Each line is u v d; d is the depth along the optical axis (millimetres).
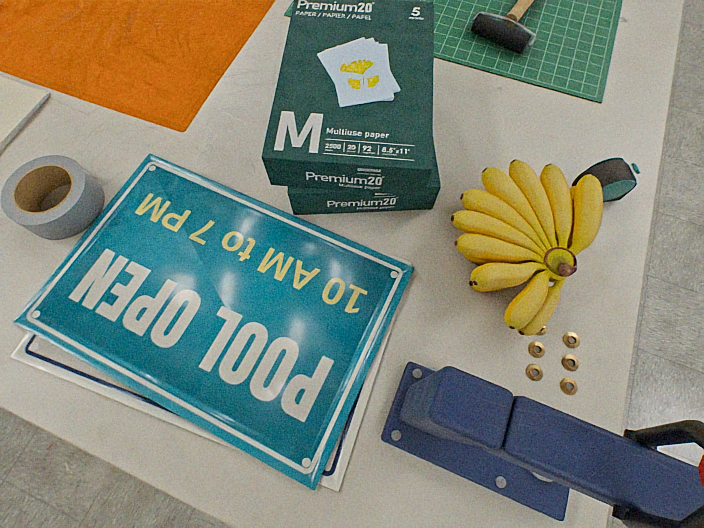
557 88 673
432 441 452
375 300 528
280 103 511
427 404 299
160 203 586
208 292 533
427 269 553
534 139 636
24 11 754
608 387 492
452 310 530
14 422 1317
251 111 661
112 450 468
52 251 566
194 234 566
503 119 652
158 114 658
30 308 526
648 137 637
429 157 478
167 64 700
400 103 510
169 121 652
